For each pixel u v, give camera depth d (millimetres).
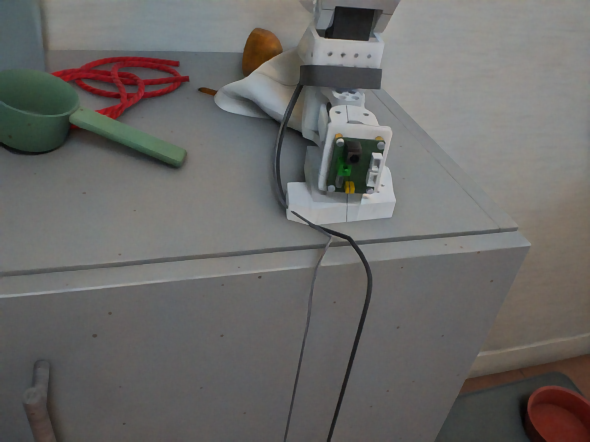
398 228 394
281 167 448
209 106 530
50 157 422
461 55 769
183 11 635
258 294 355
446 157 495
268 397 428
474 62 782
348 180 359
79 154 431
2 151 422
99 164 422
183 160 434
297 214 379
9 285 309
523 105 854
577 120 905
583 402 1213
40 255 330
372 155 346
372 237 382
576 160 963
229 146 468
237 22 659
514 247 395
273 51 566
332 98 397
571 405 1235
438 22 729
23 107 446
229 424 436
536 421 1211
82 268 329
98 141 451
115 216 370
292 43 693
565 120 897
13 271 318
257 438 460
